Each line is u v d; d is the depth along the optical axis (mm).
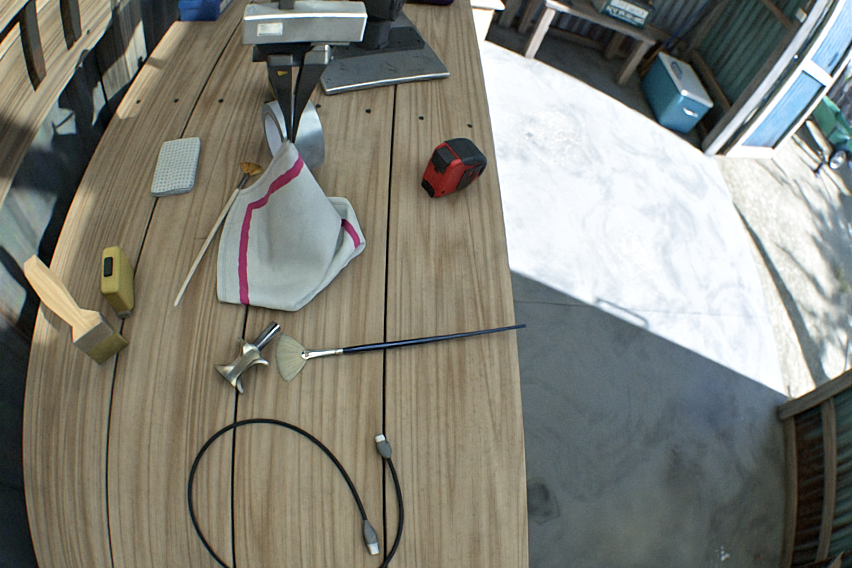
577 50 2631
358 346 518
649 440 1497
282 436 458
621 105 2438
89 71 594
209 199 567
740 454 1547
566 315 1663
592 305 1712
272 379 484
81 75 551
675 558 1276
